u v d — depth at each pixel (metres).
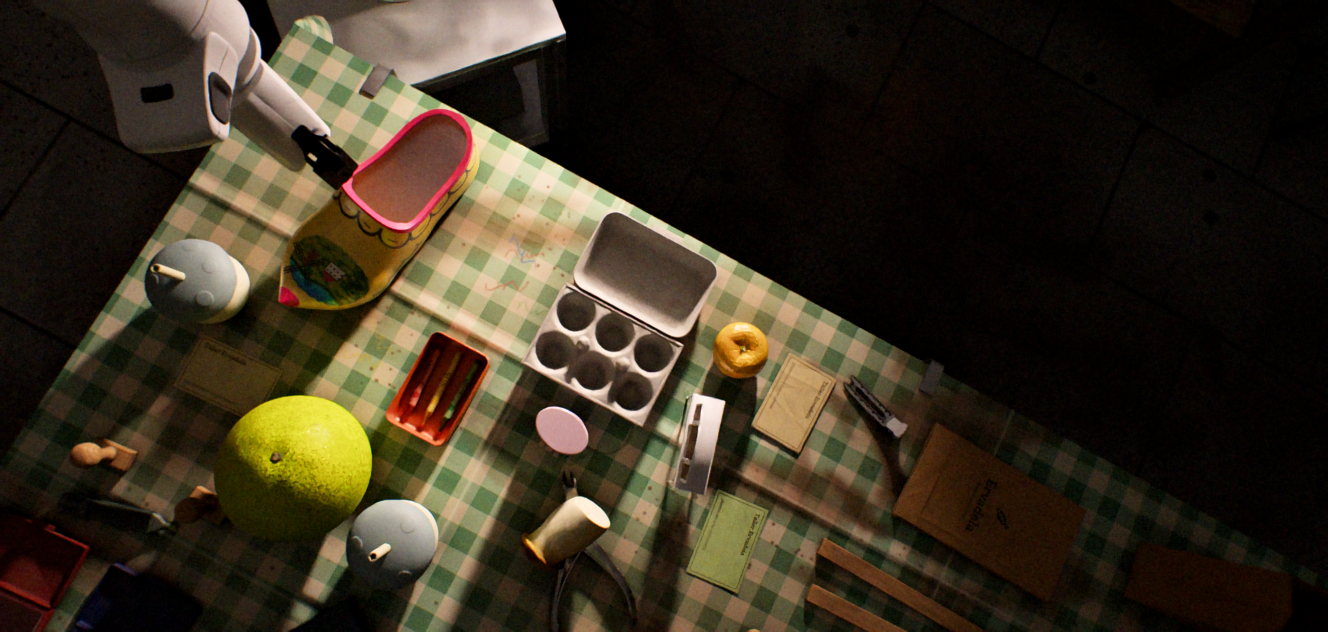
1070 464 0.933
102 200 1.566
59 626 0.802
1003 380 1.695
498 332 0.890
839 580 0.886
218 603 0.820
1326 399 1.764
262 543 0.833
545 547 0.808
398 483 0.855
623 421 0.889
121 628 0.806
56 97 1.586
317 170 0.657
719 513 0.883
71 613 0.805
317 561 0.835
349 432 0.773
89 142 1.580
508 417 0.877
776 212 1.700
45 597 0.803
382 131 0.911
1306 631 0.803
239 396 0.852
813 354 0.922
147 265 0.863
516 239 0.907
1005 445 0.929
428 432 0.865
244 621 0.820
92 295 1.537
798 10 1.777
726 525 0.882
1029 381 1.701
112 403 0.838
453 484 0.861
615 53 1.718
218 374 0.853
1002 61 1.809
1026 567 0.902
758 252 1.684
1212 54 1.670
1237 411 1.738
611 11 1.732
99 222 1.559
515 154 0.922
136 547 0.820
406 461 0.859
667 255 0.919
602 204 0.924
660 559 0.870
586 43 1.714
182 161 1.592
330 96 0.911
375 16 1.104
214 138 0.501
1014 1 1.835
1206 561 0.828
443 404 0.871
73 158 1.573
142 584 0.814
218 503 0.819
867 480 0.906
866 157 1.740
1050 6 1.842
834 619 0.879
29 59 1.592
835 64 1.766
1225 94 1.854
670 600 0.865
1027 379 1.701
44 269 1.536
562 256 0.910
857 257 1.704
